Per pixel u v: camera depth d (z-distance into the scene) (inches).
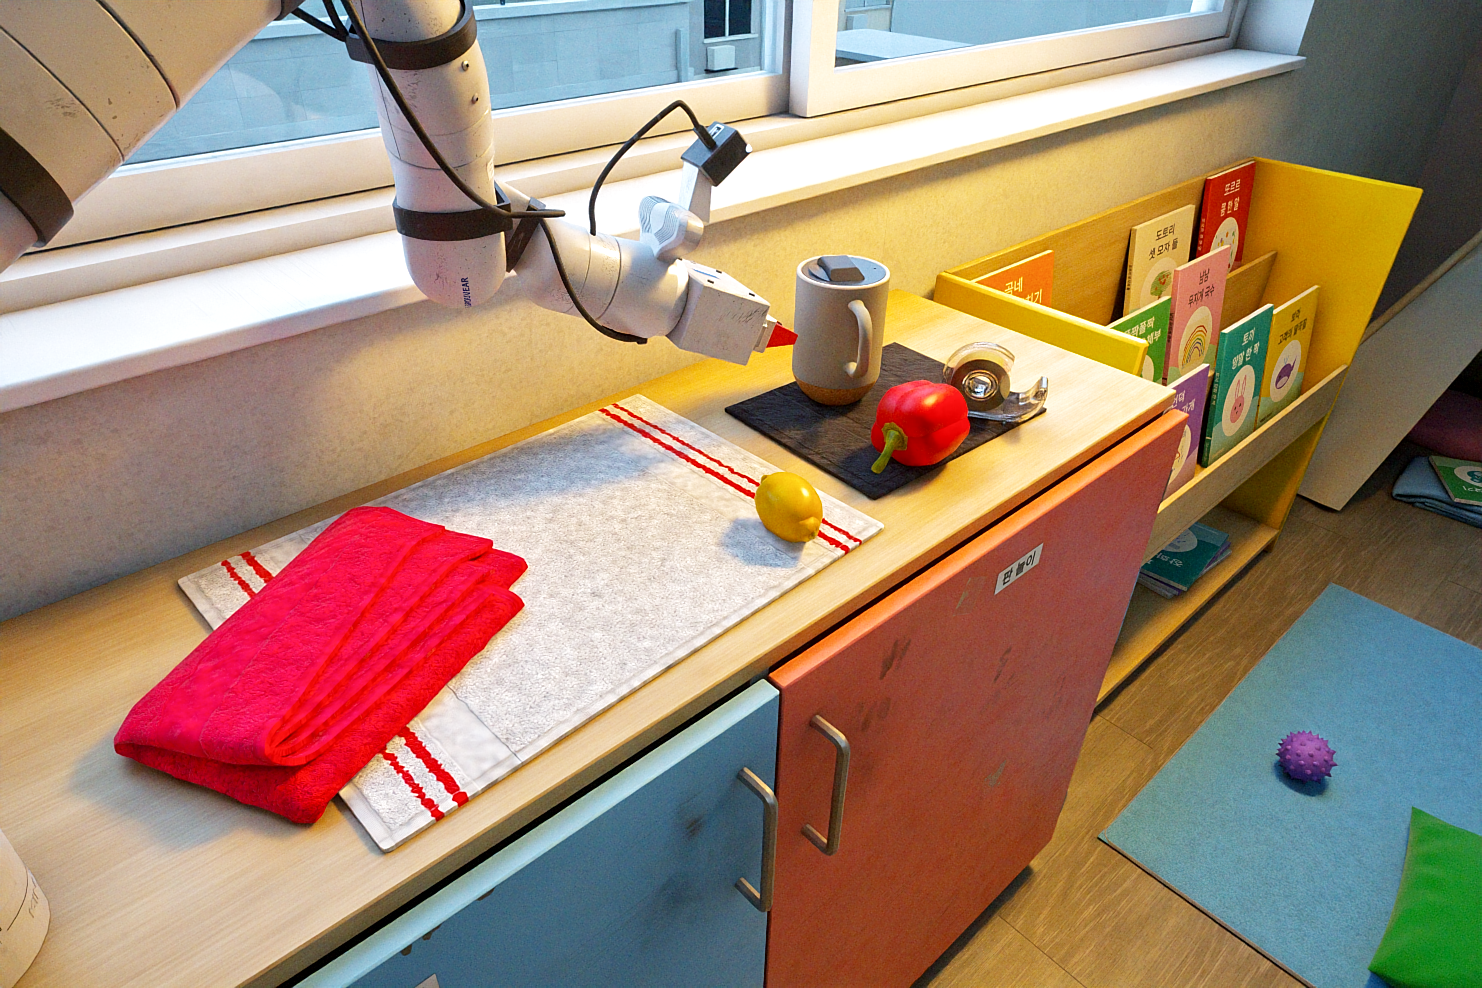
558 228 27.71
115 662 24.52
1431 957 47.70
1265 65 66.31
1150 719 65.08
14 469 24.89
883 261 46.61
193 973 17.66
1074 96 56.01
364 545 26.49
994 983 49.41
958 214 49.26
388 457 32.38
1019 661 36.98
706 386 38.12
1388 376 84.03
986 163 49.01
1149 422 39.03
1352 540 83.09
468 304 26.68
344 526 27.63
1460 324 80.59
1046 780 47.50
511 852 20.79
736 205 37.29
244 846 19.96
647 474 32.18
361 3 20.00
